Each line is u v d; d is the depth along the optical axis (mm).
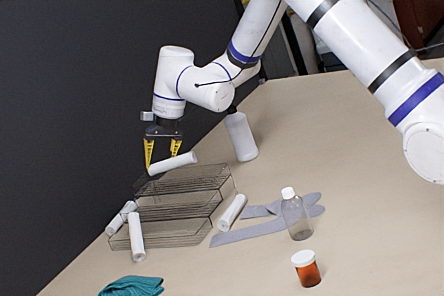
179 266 2464
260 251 2391
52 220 2661
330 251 2274
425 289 1996
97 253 2705
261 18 2507
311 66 5414
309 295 2127
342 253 2246
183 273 2422
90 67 2832
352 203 2461
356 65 2124
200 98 2612
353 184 2559
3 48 2556
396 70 2085
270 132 3109
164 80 2692
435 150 2053
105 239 2774
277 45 5155
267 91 3493
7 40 2570
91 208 2794
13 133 2564
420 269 2072
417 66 2098
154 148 3053
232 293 2248
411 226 2253
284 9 2494
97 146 2833
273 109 3298
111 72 2908
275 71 5117
